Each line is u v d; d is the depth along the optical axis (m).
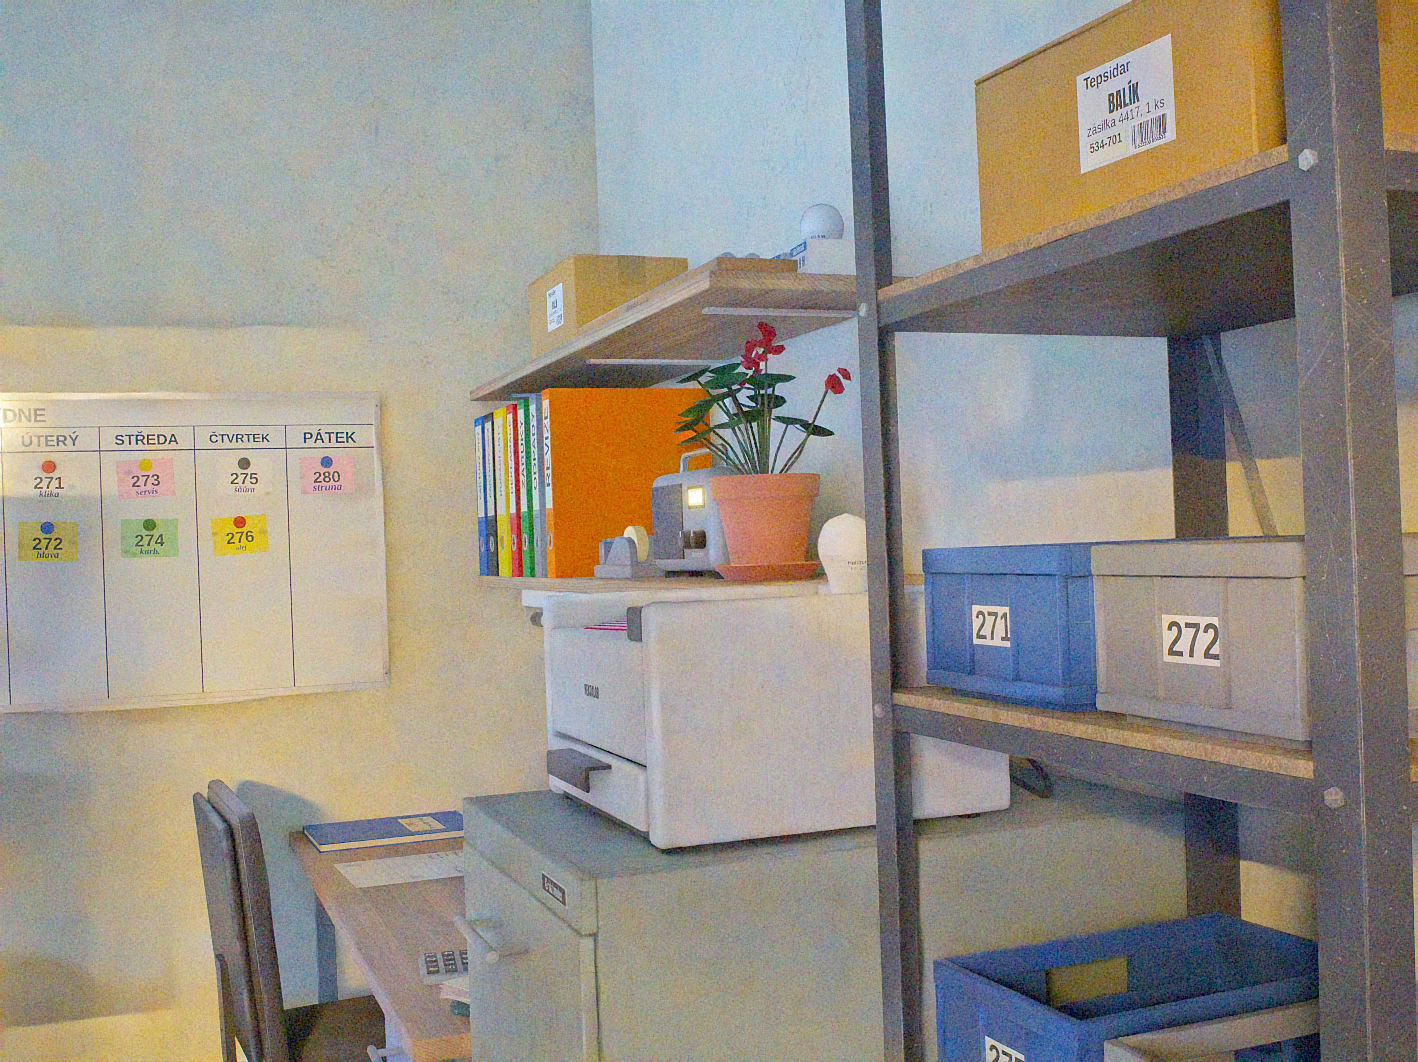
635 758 1.362
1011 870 1.380
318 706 3.021
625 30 3.044
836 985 1.314
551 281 2.600
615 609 1.656
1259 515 1.350
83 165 2.880
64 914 2.841
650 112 2.917
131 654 2.883
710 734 1.330
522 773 3.169
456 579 3.127
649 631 1.316
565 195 3.227
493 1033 1.553
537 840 1.411
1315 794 0.812
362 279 3.069
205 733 2.942
